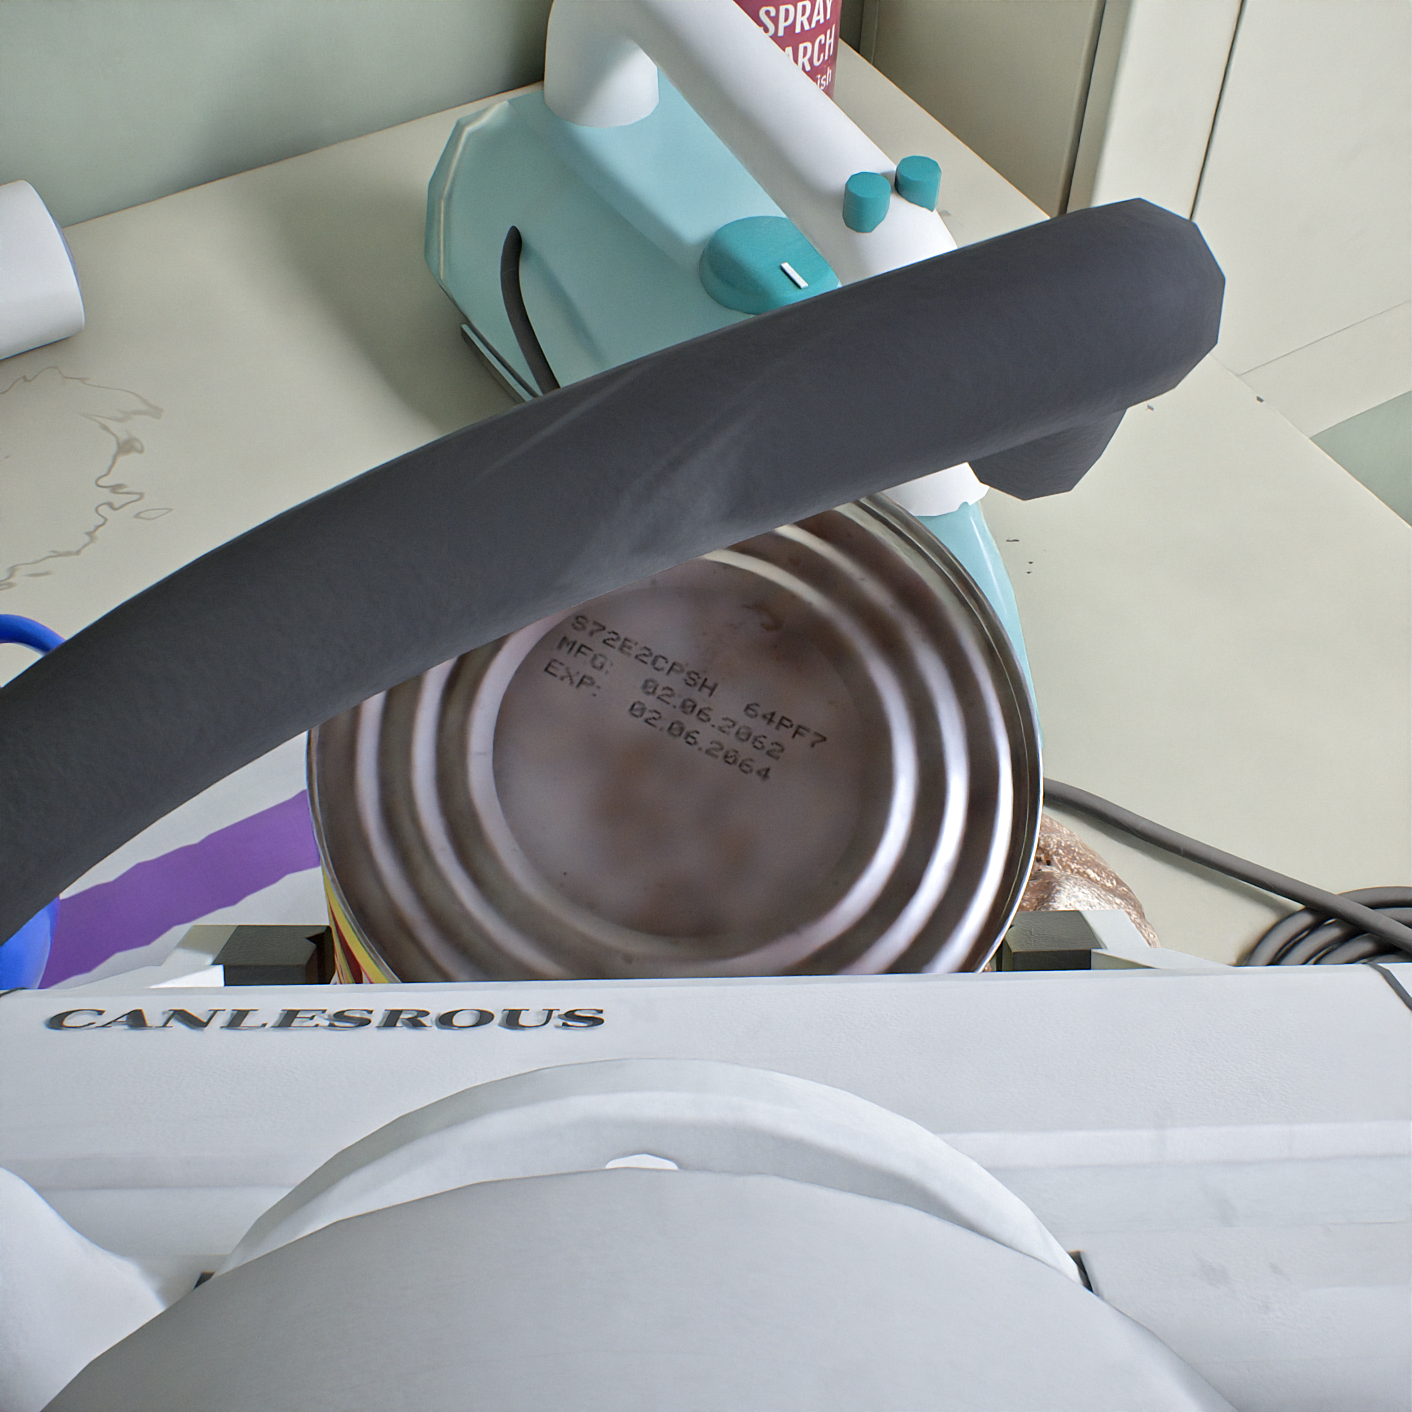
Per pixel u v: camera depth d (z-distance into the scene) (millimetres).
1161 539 683
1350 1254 130
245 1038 166
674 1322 81
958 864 223
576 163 668
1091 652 648
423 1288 86
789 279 625
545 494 69
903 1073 160
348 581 69
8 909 73
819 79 783
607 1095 120
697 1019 171
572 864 216
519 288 663
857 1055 164
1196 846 589
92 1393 90
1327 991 178
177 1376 86
